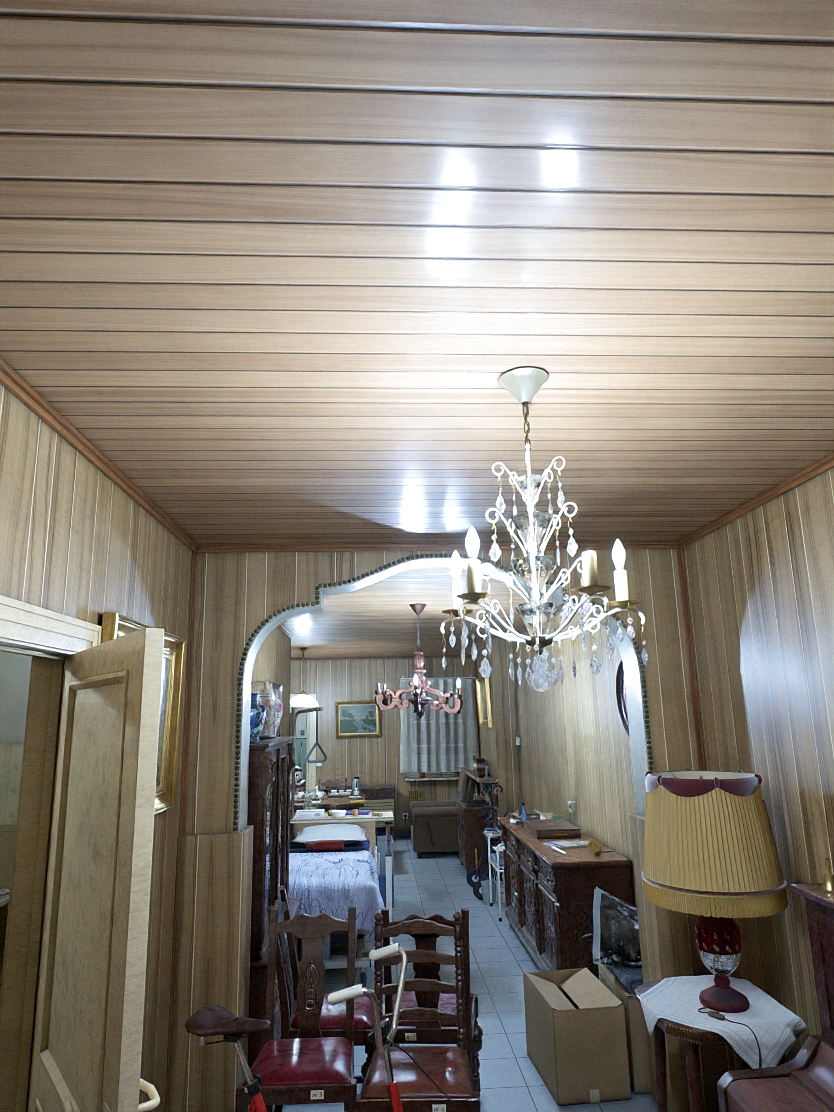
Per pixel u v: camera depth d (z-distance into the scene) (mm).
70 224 1254
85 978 1634
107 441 2244
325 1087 2742
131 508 2722
